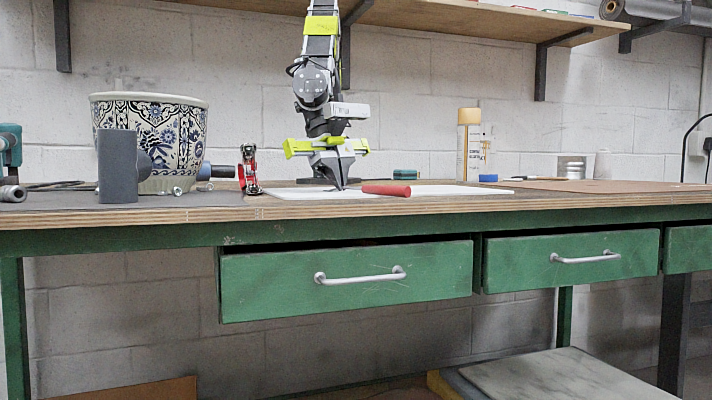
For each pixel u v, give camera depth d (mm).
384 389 1452
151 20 1251
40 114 1182
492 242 762
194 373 1369
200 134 785
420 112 1550
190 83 1297
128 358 1304
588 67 1781
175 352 1346
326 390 1447
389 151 1525
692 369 2023
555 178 1477
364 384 1487
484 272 773
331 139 793
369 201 686
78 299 1247
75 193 793
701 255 942
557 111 1748
